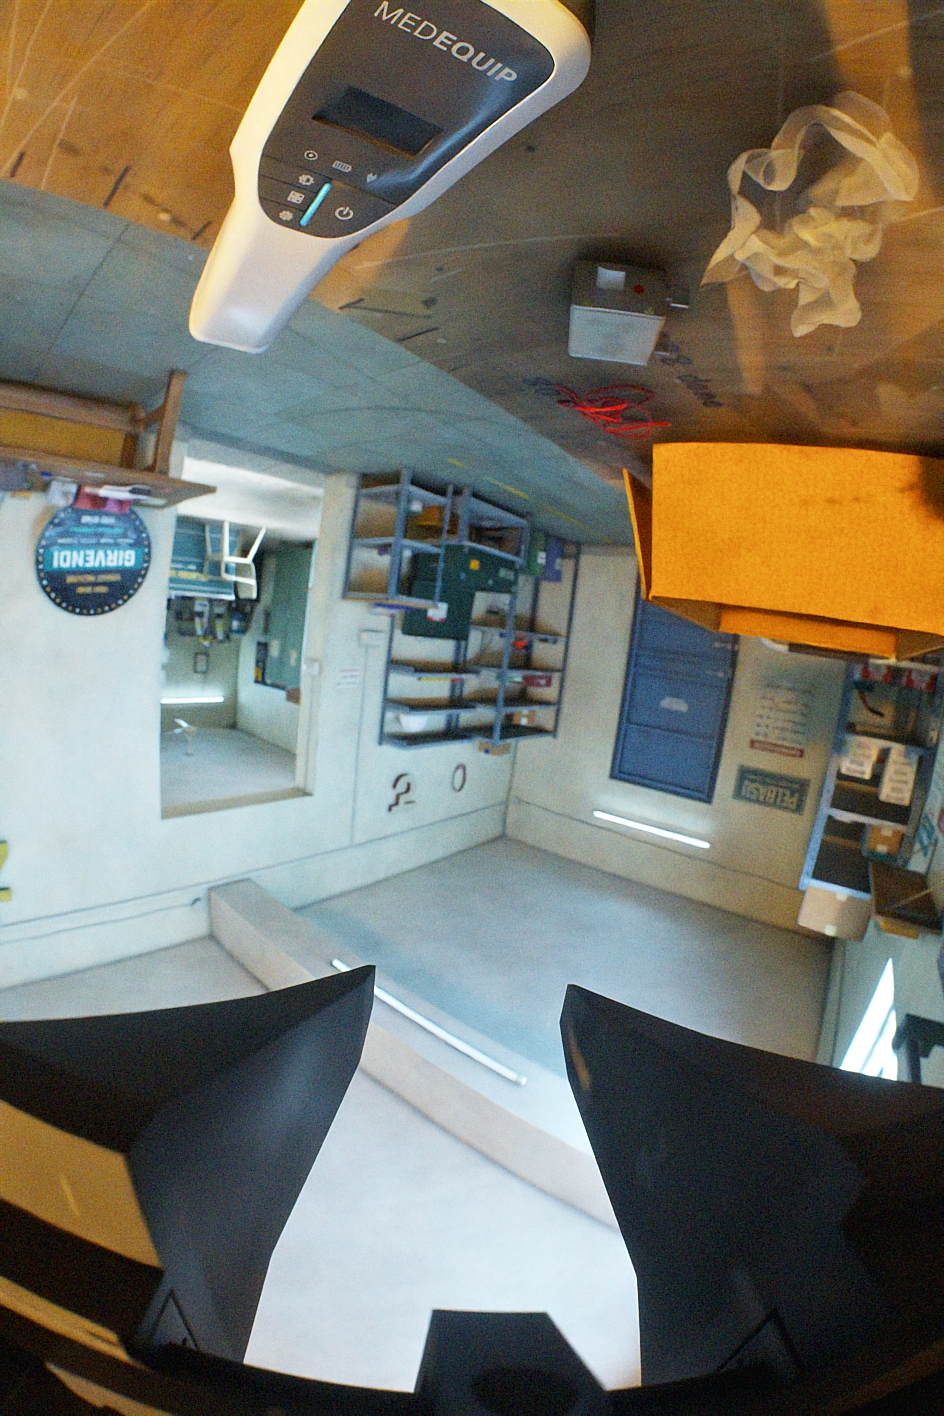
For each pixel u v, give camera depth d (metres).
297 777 3.815
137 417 2.177
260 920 2.878
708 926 4.046
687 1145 0.052
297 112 0.084
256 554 8.549
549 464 2.848
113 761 2.555
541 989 3.116
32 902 2.241
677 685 4.607
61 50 0.065
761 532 0.388
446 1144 1.880
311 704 3.675
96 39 0.066
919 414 0.255
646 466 0.500
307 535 6.411
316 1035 0.066
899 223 0.121
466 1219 1.506
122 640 2.497
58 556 2.089
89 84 0.085
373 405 2.246
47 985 2.254
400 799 4.332
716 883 4.378
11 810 2.132
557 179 0.155
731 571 0.415
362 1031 0.090
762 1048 2.534
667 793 4.658
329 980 0.085
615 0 0.068
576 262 0.208
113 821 2.590
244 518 5.431
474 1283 1.229
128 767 2.628
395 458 3.049
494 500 3.845
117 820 2.608
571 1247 1.389
